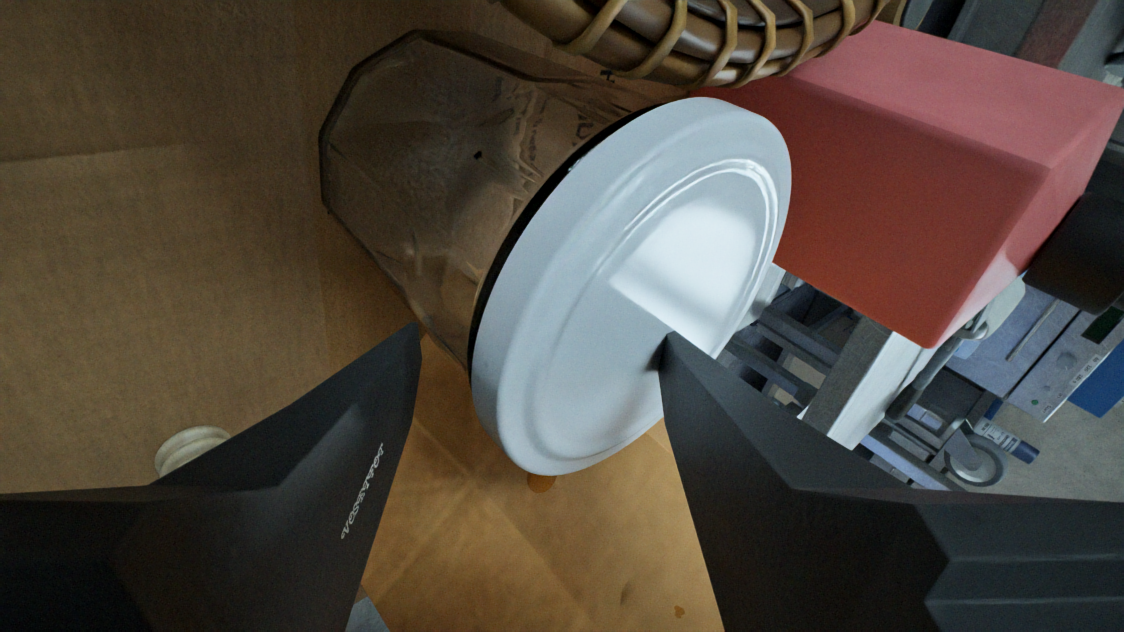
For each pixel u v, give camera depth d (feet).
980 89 0.603
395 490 0.658
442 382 0.662
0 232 0.364
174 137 0.402
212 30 0.382
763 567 0.270
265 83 0.422
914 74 0.632
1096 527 0.168
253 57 0.407
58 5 0.326
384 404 0.339
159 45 0.368
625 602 0.505
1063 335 5.076
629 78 0.318
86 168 0.377
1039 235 0.580
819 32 0.382
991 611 0.165
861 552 0.199
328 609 0.290
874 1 0.410
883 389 2.438
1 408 0.420
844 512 0.207
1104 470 7.169
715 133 0.305
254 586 0.224
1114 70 1.693
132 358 0.466
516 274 0.287
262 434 0.269
